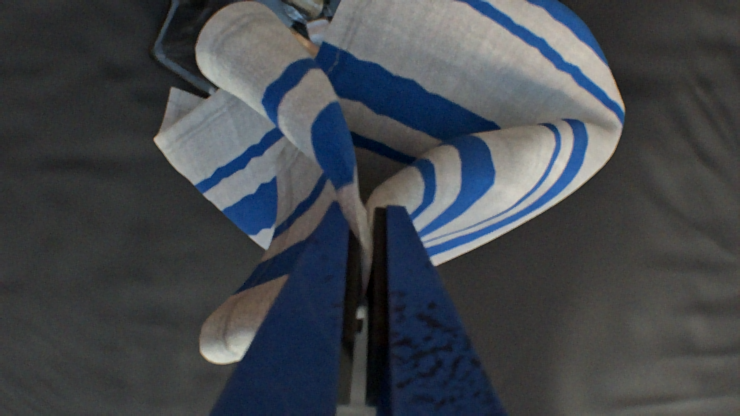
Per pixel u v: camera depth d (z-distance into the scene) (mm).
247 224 208
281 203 161
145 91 237
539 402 306
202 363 292
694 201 261
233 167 201
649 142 249
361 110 184
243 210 205
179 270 271
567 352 293
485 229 188
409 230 89
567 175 179
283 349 64
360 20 180
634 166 253
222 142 201
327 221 89
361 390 300
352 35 180
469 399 60
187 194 256
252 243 266
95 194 255
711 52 232
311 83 106
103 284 274
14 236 263
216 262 269
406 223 91
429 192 109
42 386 302
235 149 198
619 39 231
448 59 187
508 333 287
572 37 196
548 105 217
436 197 112
